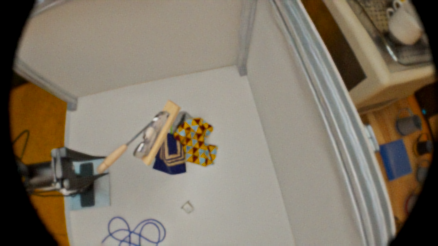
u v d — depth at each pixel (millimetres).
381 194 239
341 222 363
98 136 882
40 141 1780
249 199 779
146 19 626
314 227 504
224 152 851
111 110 930
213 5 637
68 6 494
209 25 720
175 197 784
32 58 619
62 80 797
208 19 691
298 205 608
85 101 950
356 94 558
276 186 796
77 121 910
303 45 332
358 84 542
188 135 864
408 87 526
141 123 904
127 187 798
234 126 894
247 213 759
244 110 923
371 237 221
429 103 1678
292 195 652
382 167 800
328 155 382
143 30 668
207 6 636
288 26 362
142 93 962
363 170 261
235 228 739
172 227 741
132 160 841
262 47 660
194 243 718
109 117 917
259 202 774
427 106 1714
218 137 876
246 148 856
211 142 868
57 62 688
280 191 788
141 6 574
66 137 882
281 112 607
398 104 914
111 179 809
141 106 936
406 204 708
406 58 464
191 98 949
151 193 790
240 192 790
